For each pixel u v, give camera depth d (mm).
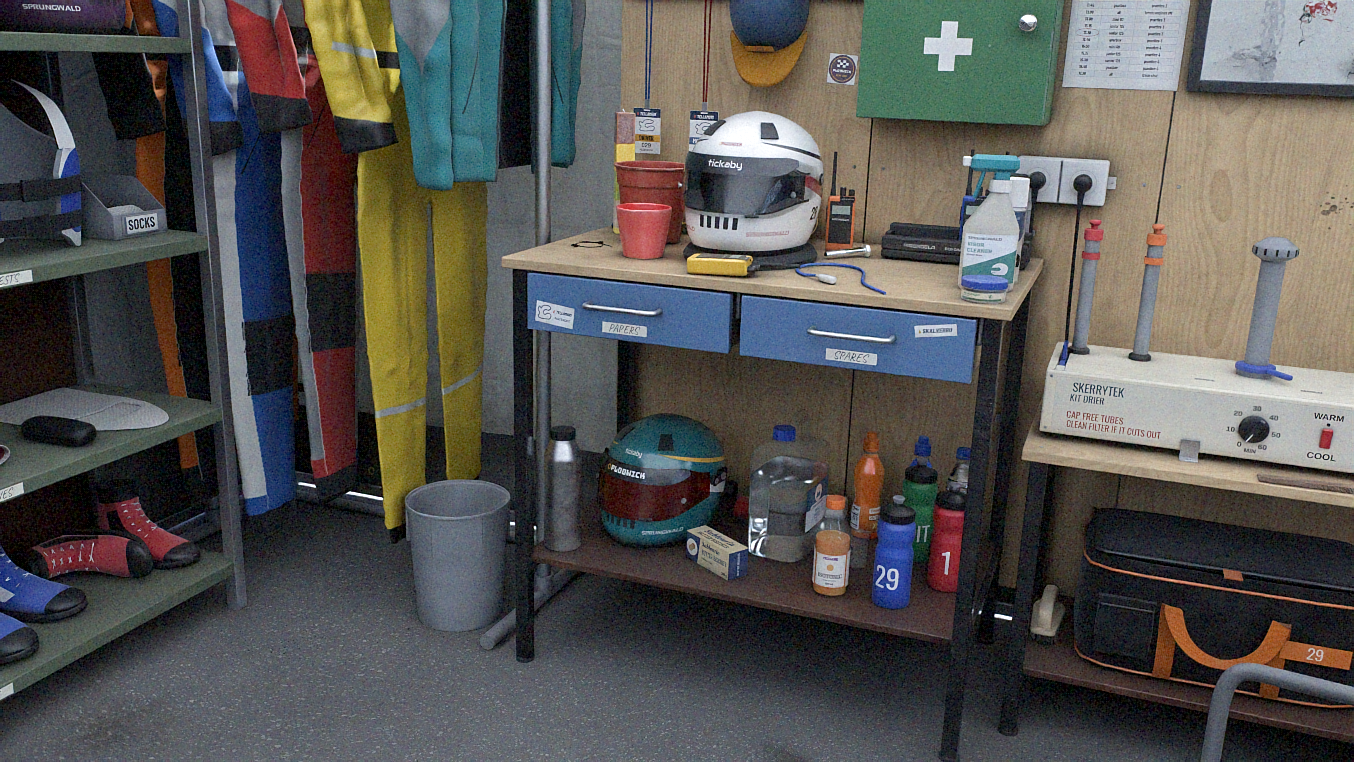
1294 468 2064
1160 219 2335
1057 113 2356
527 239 3002
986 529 2621
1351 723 2100
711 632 2644
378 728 2238
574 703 2342
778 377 2713
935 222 2496
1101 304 2415
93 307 2785
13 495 2094
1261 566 2143
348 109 2295
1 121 2277
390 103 2401
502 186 2981
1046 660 2281
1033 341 2483
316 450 2644
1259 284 2112
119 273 2847
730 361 2747
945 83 2275
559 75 2609
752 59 2473
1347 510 2342
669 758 2170
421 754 2160
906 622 2197
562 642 2579
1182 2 2228
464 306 2783
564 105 2631
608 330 2208
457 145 2265
